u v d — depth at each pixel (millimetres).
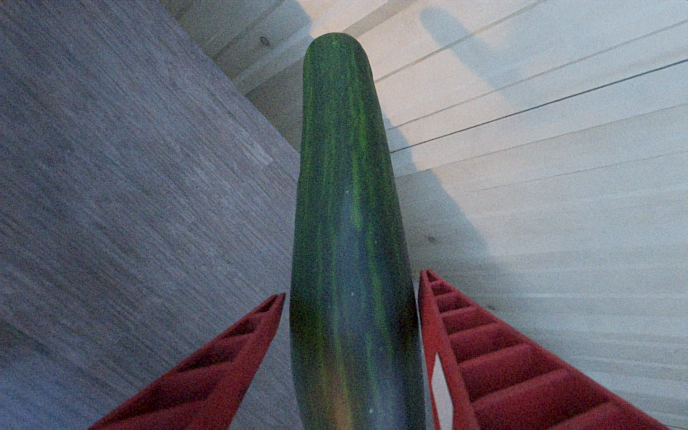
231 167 227
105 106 187
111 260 169
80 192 169
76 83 181
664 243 362
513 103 346
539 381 60
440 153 392
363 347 81
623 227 393
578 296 493
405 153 431
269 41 405
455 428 55
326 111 134
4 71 162
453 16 313
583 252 410
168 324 178
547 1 280
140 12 215
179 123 212
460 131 389
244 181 230
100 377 154
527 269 499
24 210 153
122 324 165
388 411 77
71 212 164
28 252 150
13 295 143
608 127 327
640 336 470
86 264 162
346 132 125
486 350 76
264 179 241
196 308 189
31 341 143
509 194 423
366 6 313
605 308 494
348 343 80
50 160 164
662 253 370
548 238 439
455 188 443
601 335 500
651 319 469
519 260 460
